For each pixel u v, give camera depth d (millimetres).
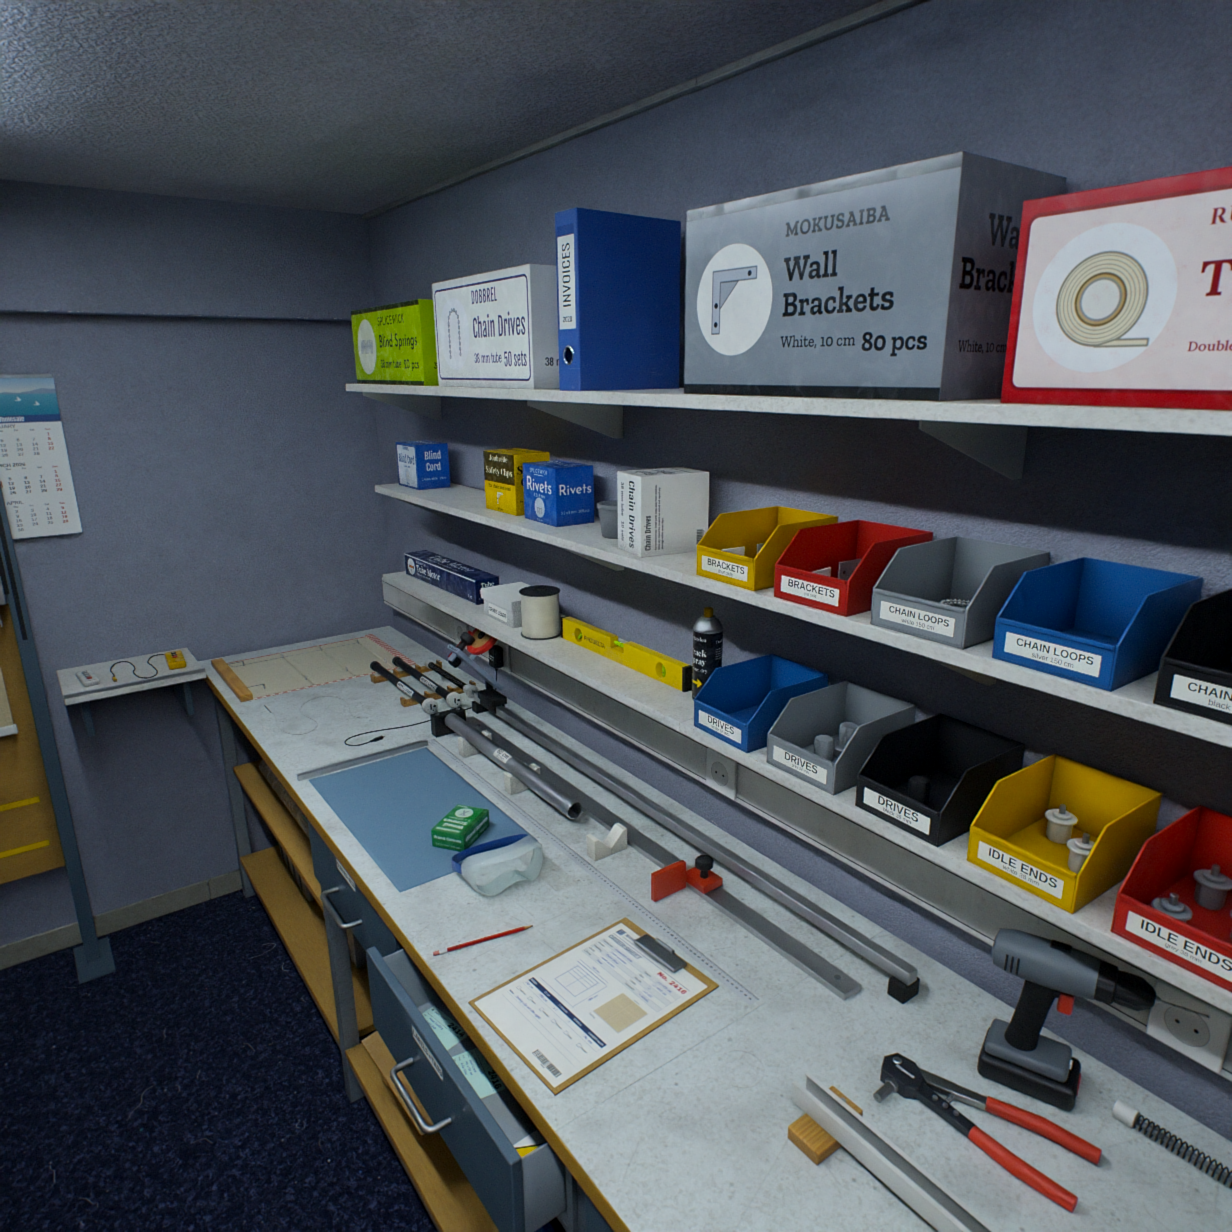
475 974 1366
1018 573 1092
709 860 1558
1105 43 989
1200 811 1036
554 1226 1706
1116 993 1047
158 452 2658
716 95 1484
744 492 1597
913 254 965
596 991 1320
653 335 1584
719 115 1487
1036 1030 1122
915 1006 1290
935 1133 1077
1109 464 1065
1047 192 1015
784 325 1129
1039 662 972
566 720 2298
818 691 1413
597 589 2063
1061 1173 1023
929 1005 1292
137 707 2785
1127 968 1107
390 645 2994
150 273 2474
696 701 1495
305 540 2988
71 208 2332
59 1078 2291
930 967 1374
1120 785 1107
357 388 2390
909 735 1276
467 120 1736
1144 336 788
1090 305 822
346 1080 2204
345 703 2477
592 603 2092
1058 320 849
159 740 2848
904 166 955
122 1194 1967
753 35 1302
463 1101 1187
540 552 2255
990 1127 1085
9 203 2253
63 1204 1945
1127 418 792
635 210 1710
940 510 1269
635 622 1957
